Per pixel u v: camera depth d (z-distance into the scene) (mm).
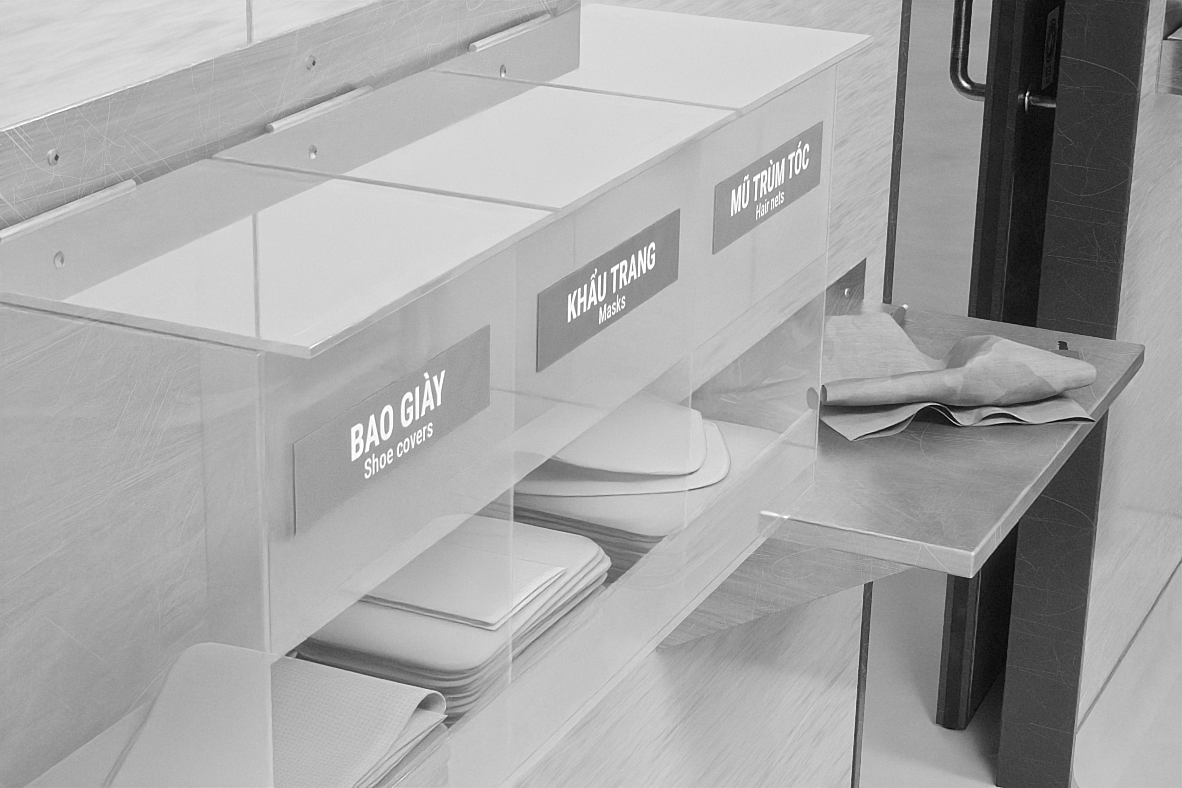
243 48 1233
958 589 3604
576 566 1383
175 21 1182
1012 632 3444
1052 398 1986
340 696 1188
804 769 2321
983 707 3760
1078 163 3197
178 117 1191
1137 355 2107
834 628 2333
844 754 2435
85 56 1122
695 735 2028
